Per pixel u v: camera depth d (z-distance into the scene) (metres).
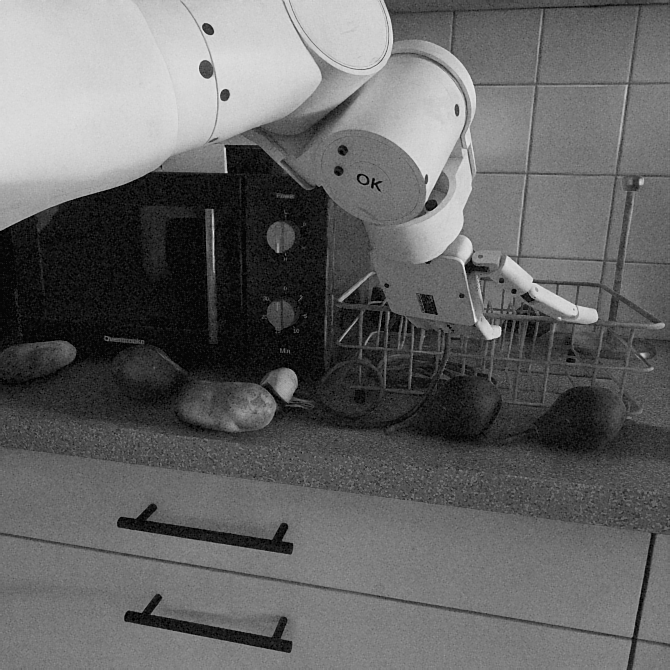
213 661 0.707
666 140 0.977
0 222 0.253
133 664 0.736
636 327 0.599
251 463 0.584
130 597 0.711
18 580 0.744
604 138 0.996
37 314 0.827
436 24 1.009
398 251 0.409
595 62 0.972
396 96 0.345
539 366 0.870
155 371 0.661
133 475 0.667
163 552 0.684
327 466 0.567
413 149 0.334
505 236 1.068
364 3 0.330
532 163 1.029
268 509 0.639
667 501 0.505
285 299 0.725
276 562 0.654
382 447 0.580
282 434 0.604
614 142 0.994
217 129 0.291
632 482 0.523
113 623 0.727
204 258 0.753
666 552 0.556
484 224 1.070
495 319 0.629
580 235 1.040
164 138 0.258
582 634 0.595
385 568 0.626
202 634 0.644
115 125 0.236
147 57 0.240
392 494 0.559
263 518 0.644
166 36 0.252
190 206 0.741
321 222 0.709
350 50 0.317
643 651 0.585
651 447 0.597
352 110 0.348
